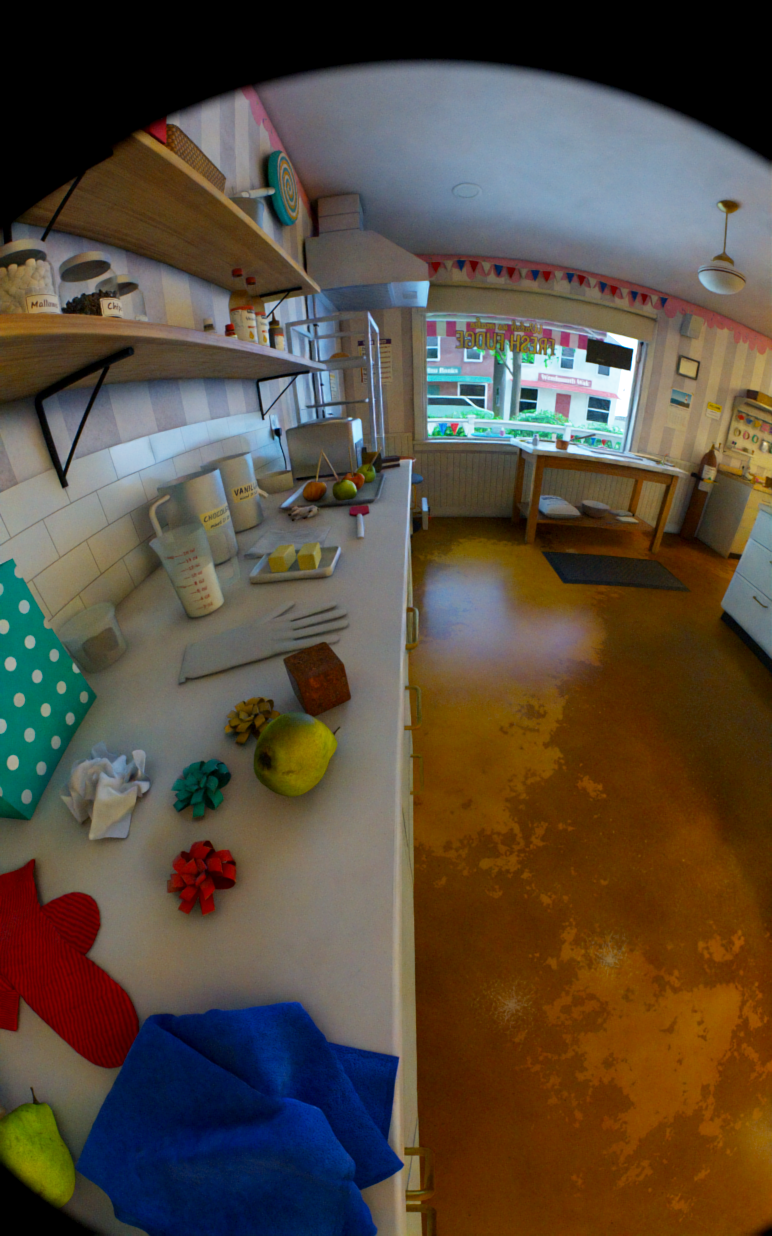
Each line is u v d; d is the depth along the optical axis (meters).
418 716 0.766
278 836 0.279
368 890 0.249
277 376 1.074
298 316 1.365
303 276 0.752
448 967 0.893
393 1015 0.187
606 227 1.194
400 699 0.393
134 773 0.313
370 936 0.225
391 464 1.359
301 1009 0.177
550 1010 0.785
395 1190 0.103
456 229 1.464
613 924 0.945
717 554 3.257
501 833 1.198
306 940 0.220
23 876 0.211
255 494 0.820
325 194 1.005
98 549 0.527
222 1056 0.145
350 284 1.368
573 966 0.869
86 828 0.266
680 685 1.716
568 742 1.473
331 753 0.319
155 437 0.628
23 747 0.268
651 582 2.561
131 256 0.332
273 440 1.330
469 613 2.188
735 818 1.153
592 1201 0.369
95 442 0.463
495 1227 0.349
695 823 1.162
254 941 0.217
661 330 2.112
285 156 0.548
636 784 1.309
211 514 0.615
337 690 0.372
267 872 0.256
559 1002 0.798
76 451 0.424
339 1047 0.168
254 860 0.262
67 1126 0.084
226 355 0.548
